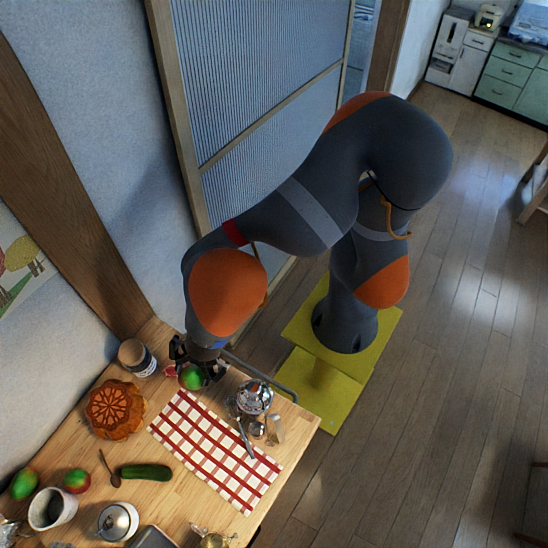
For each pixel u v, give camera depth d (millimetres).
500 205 2680
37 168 539
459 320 2054
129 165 758
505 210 2649
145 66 651
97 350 940
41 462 826
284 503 1473
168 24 599
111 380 934
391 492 1499
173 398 961
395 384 1825
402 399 1776
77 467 828
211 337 603
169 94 709
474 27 3241
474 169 2942
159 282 1092
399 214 617
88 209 693
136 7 556
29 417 773
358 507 1462
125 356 883
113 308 916
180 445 885
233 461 868
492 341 1970
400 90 3056
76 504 760
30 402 759
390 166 528
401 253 770
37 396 775
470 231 2489
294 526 1411
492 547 1341
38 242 609
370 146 536
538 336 1986
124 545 729
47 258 655
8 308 609
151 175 841
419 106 3558
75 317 806
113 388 915
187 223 1087
